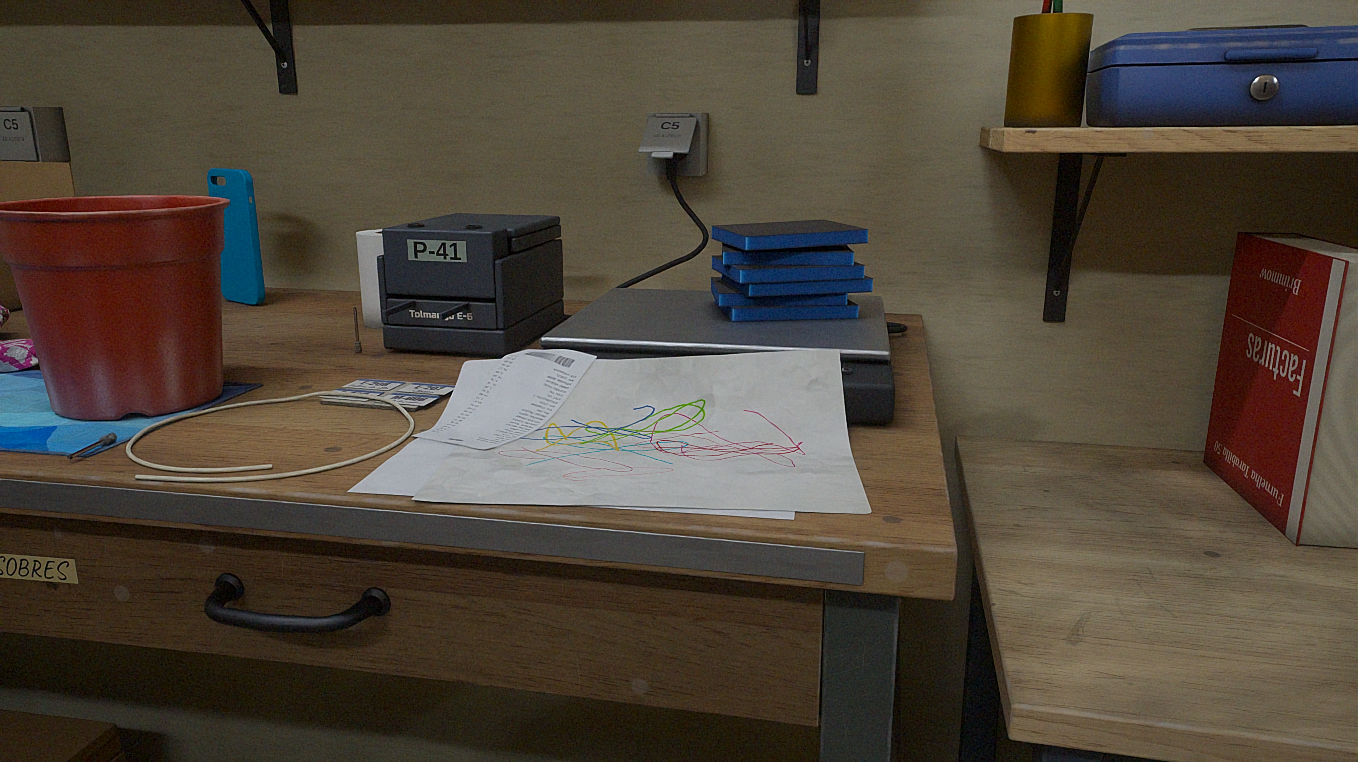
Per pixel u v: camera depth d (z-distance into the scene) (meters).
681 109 1.203
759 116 1.186
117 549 0.706
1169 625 0.767
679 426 0.731
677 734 1.423
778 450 0.695
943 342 1.207
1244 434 1.027
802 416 0.731
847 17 1.139
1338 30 0.866
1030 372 1.194
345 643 0.686
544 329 1.069
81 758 1.422
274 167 1.334
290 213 1.346
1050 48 0.962
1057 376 1.189
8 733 1.460
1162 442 1.183
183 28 1.312
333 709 1.540
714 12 1.167
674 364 0.773
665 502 0.600
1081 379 1.184
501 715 1.478
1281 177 1.089
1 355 0.895
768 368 0.760
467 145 1.270
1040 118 0.979
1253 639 0.749
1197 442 1.175
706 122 1.186
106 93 1.358
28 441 0.714
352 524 0.614
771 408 0.738
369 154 1.301
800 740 1.384
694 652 0.632
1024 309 1.178
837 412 0.731
